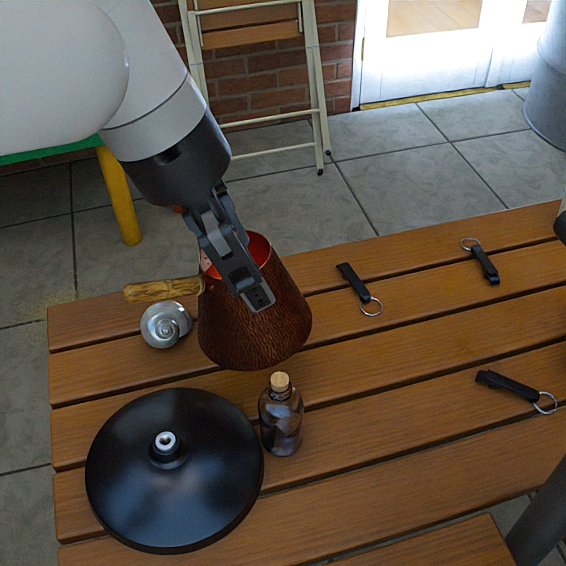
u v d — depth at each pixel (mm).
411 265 719
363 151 2164
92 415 584
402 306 674
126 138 384
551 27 2021
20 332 1607
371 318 663
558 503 417
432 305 674
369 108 2373
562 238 365
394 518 505
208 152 412
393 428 567
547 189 1994
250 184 2041
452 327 651
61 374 619
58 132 269
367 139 2218
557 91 2065
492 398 586
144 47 354
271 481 532
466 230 760
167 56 371
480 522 499
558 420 565
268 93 2199
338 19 2063
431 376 617
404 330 650
